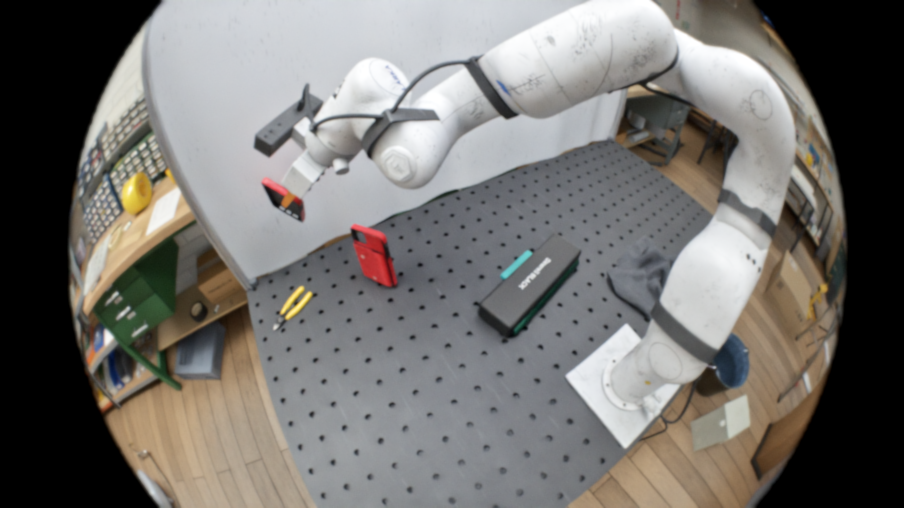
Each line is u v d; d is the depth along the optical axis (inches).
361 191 29.25
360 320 25.53
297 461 17.44
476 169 35.68
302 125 14.08
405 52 21.73
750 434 35.81
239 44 13.94
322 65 19.10
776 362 45.46
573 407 20.64
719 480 31.51
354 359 23.24
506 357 23.52
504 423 20.15
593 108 39.43
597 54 7.59
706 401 44.59
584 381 21.57
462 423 20.20
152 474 24.25
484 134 32.76
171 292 36.61
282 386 21.25
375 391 21.62
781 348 47.57
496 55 9.45
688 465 36.66
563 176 38.71
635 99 81.61
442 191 35.99
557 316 25.79
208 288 47.10
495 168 37.45
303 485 37.61
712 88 6.77
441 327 25.25
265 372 21.86
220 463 36.46
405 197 32.88
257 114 18.58
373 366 22.93
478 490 16.96
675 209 35.38
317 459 17.78
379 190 30.56
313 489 16.17
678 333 10.30
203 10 9.58
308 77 19.19
